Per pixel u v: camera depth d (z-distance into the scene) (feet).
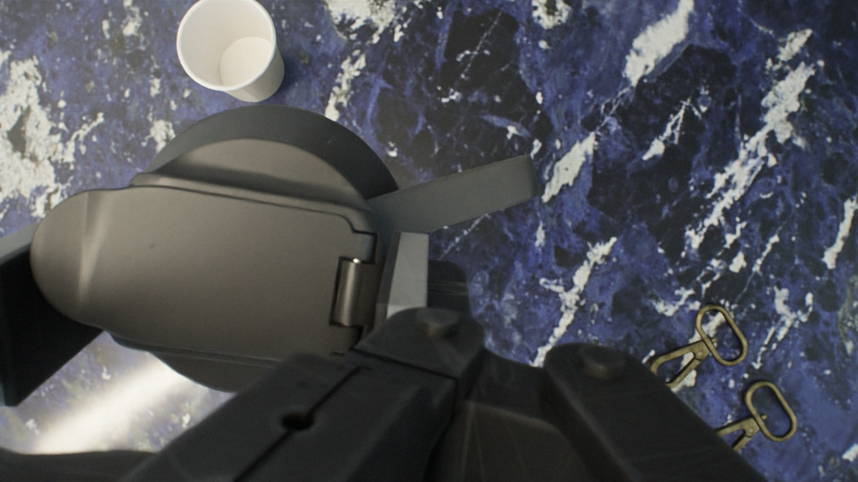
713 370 1.366
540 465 0.214
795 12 1.391
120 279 0.290
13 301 0.274
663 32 1.394
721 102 1.386
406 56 1.400
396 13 1.404
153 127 1.404
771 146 1.381
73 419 1.384
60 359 0.317
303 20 1.407
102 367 1.387
